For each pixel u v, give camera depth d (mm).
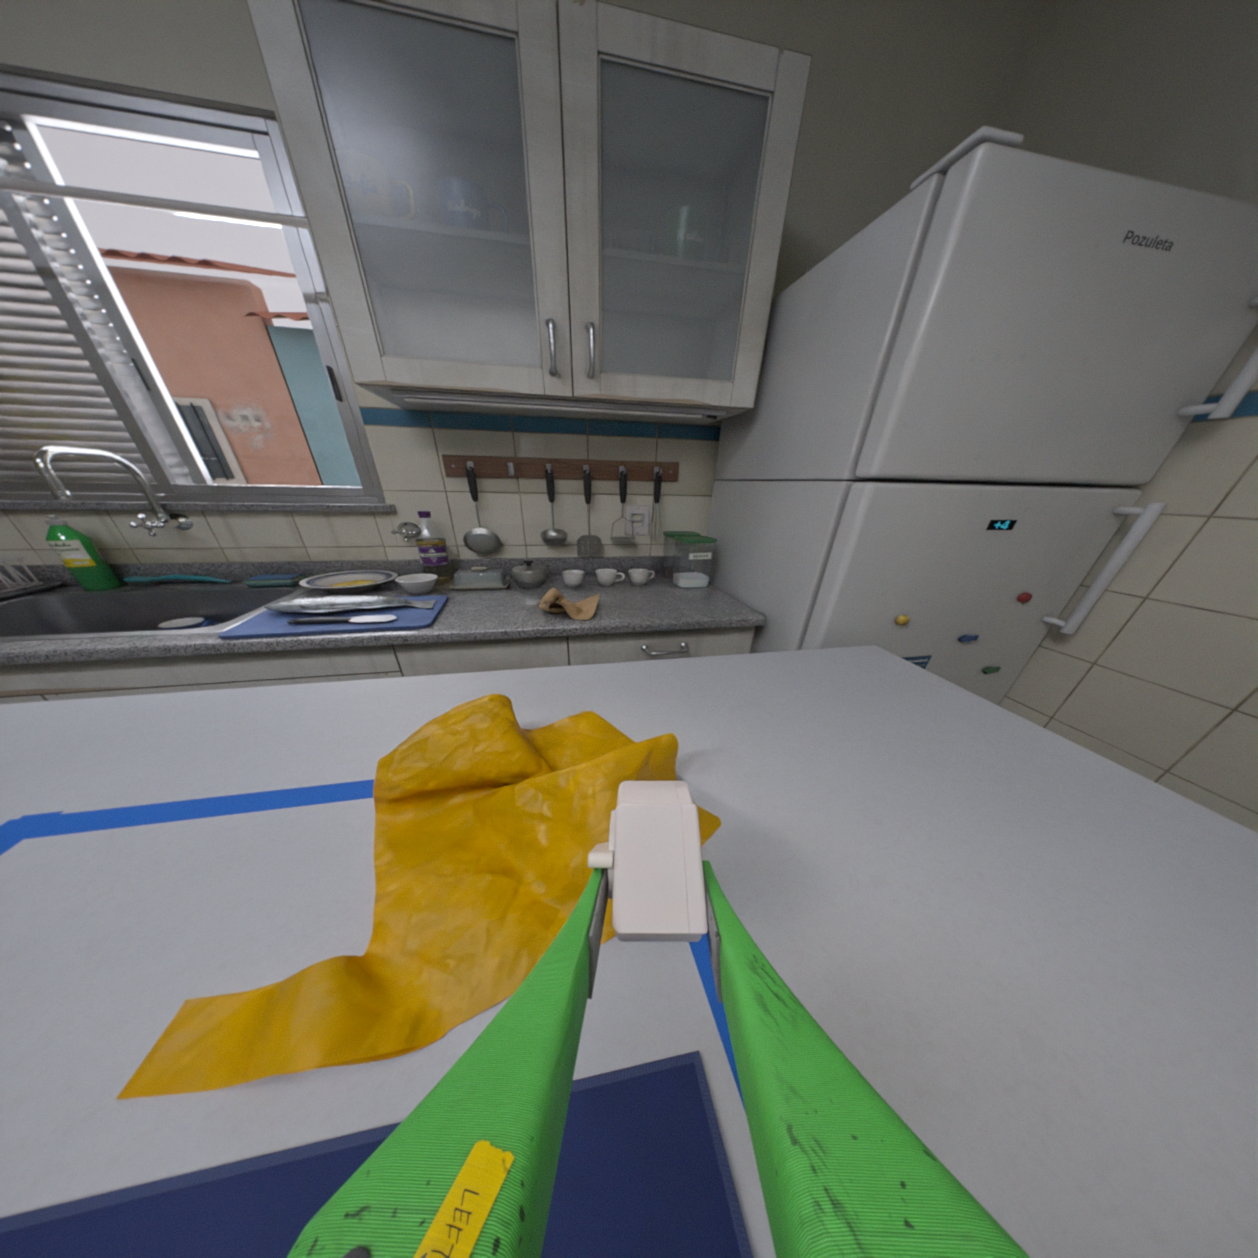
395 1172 60
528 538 1251
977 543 749
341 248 656
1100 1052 217
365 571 1172
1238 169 654
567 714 519
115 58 689
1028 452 668
